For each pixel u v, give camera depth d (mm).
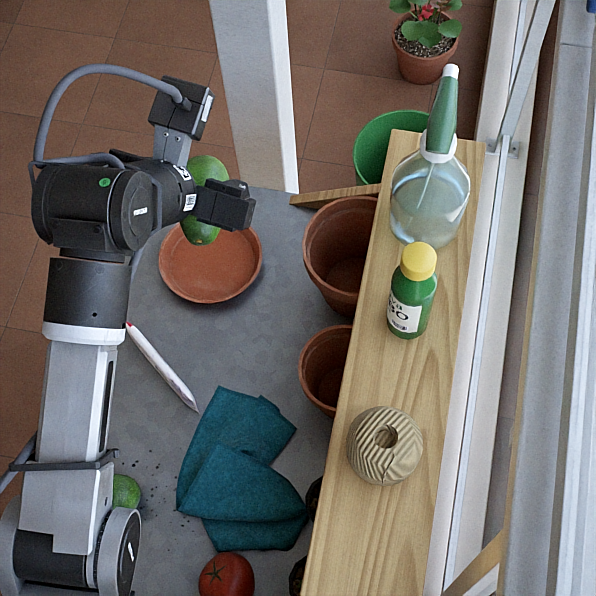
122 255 634
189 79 2415
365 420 843
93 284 611
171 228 1226
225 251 1204
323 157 2298
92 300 611
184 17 2510
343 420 909
